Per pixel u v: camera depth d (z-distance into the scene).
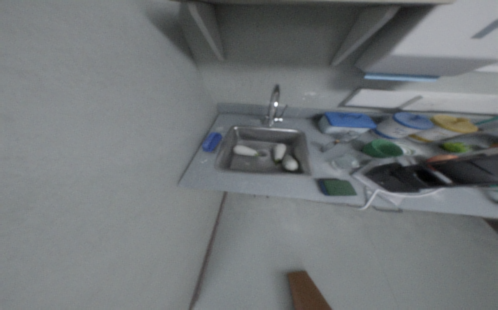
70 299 0.180
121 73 0.203
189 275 0.588
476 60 0.253
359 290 0.744
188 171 0.397
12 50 0.115
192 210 0.524
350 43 0.282
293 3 0.219
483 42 0.224
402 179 0.304
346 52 0.297
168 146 0.332
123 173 0.228
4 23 0.110
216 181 0.375
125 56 0.205
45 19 0.130
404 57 0.260
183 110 0.373
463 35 0.217
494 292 0.748
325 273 0.790
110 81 0.191
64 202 0.161
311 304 0.569
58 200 0.156
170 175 0.356
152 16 0.241
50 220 0.152
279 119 0.510
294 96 0.500
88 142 0.176
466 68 0.278
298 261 0.826
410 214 1.036
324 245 0.886
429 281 0.774
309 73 0.401
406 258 0.846
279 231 0.939
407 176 0.295
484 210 0.332
